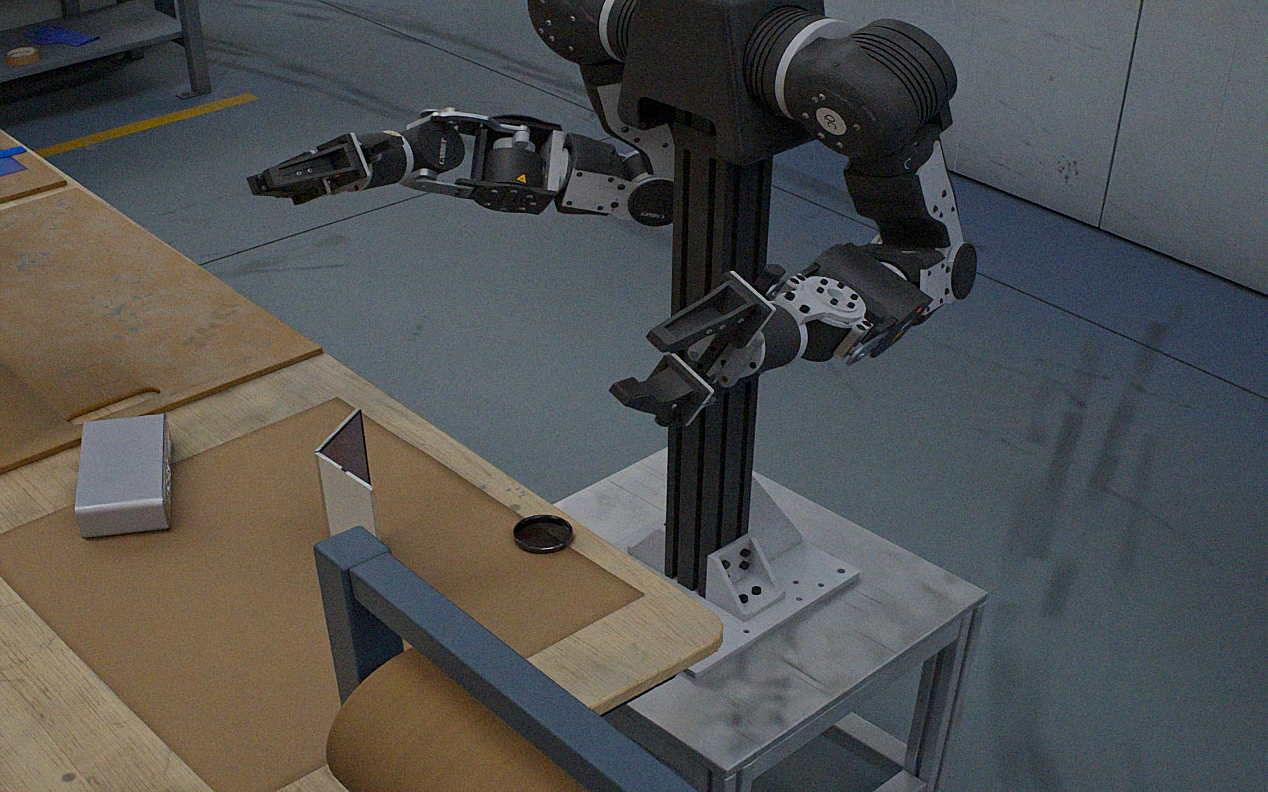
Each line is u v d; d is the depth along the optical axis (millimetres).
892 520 2562
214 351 1663
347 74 4311
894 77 1195
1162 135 3227
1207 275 3298
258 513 1430
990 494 2623
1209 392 2897
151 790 1135
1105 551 2488
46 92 4232
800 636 1660
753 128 1300
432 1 4862
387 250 3388
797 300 1177
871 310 1251
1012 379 2936
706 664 1610
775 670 1615
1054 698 2199
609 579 1351
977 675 2243
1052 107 3413
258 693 1227
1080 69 3312
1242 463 2697
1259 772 2065
